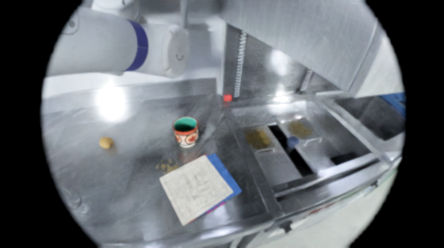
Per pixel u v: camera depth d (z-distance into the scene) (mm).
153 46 248
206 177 526
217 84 958
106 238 355
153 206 444
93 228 367
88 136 639
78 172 500
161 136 668
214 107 851
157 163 563
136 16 381
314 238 1043
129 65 229
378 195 1271
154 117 763
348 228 1072
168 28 254
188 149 621
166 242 359
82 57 152
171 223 412
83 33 141
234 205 462
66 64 139
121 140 636
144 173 528
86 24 142
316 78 1103
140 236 376
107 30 169
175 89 883
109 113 770
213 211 446
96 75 737
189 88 902
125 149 601
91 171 511
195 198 469
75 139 618
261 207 459
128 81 806
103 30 164
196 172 539
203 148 628
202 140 661
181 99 897
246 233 417
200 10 688
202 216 432
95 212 406
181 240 366
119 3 280
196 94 938
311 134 930
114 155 575
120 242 355
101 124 703
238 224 406
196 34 752
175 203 455
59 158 531
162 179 513
